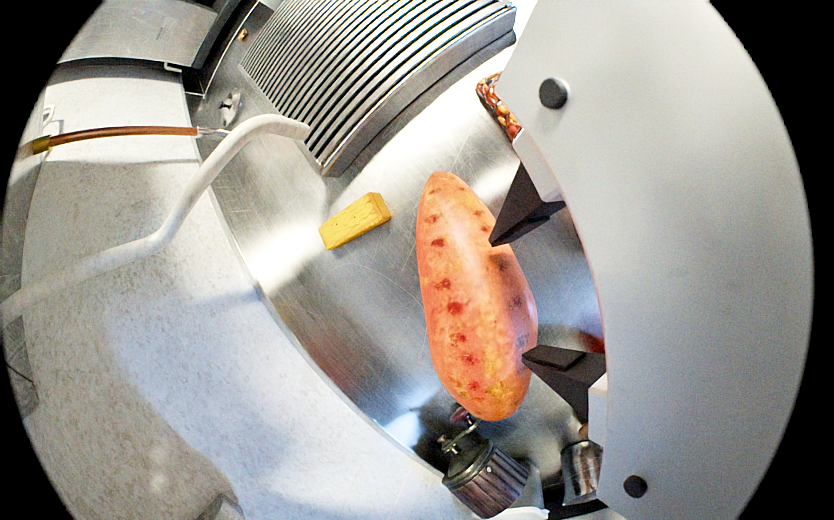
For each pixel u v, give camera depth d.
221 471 0.084
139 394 0.062
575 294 0.156
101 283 0.057
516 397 0.112
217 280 0.184
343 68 0.122
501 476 0.171
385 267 0.214
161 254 0.129
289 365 0.208
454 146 0.154
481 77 0.121
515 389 0.110
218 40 0.164
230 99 0.194
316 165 0.162
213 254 0.191
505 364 0.106
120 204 0.085
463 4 0.070
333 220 0.193
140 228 0.109
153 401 0.071
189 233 0.169
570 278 0.154
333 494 0.140
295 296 0.246
